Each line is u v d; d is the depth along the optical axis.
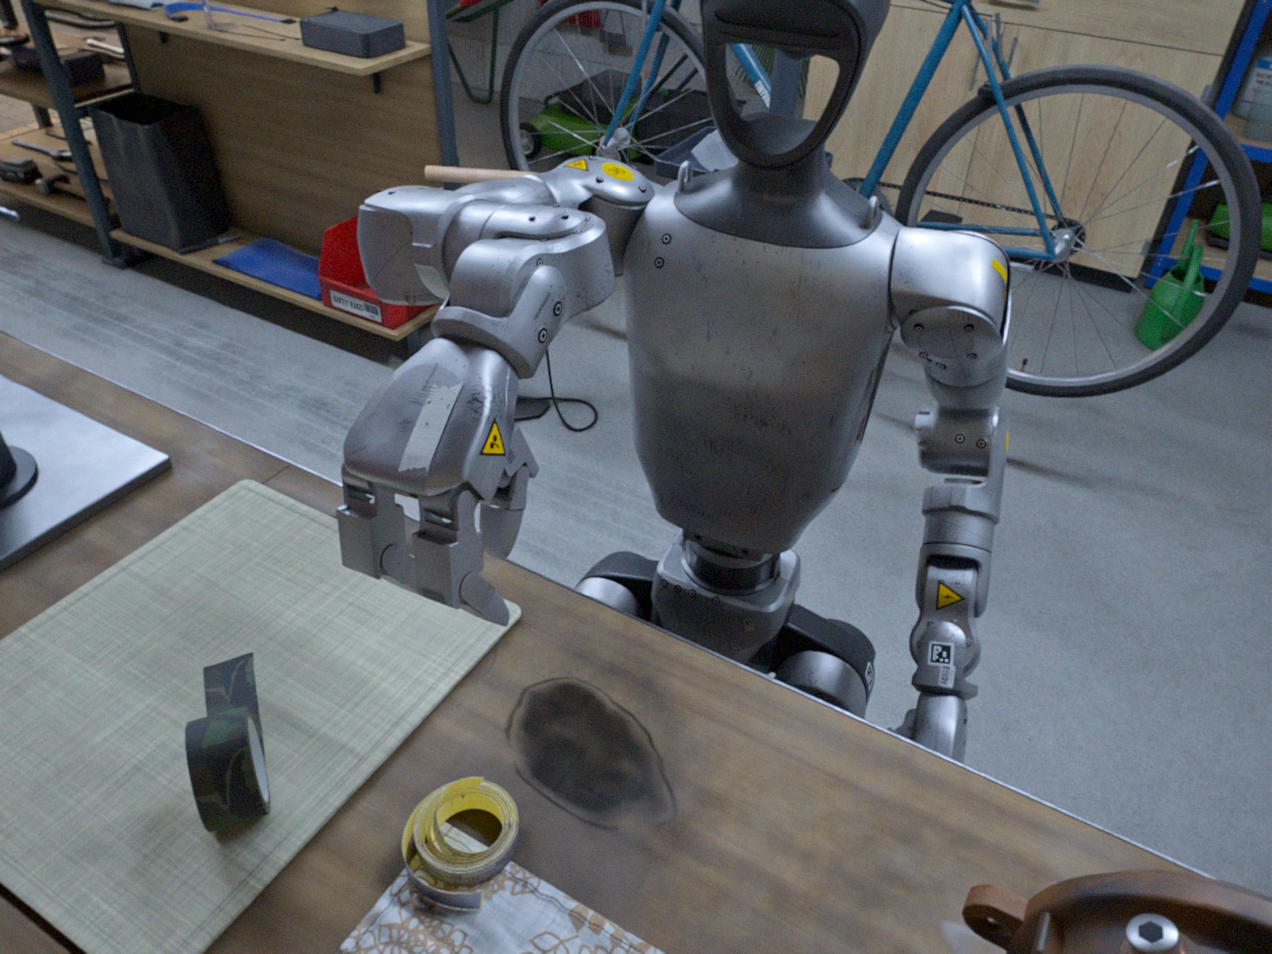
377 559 0.498
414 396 0.479
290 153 2.696
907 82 3.064
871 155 3.248
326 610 0.680
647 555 2.063
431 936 0.503
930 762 0.601
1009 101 1.826
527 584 0.714
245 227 2.979
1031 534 2.157
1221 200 3.053
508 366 0.490
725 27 0.607
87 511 0.752
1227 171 1.704
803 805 0.574
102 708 0.608
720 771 0.591
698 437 0.775
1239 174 1.693
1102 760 1.683
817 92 3.228
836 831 0.561
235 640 0.655
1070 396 2.067
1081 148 2.908
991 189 3.107
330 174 2.659
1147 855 0.555
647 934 0.510
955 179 3.148
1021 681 1.819
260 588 0.695
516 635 0.674
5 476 0.755
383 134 2.479
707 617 0.910
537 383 2.585
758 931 0.513
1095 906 0.366
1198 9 2.581
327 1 2.340
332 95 2.497
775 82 1.733
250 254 2.818
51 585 0.698
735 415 0.742
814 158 0.667
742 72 3.857
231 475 0.804
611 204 0.718
